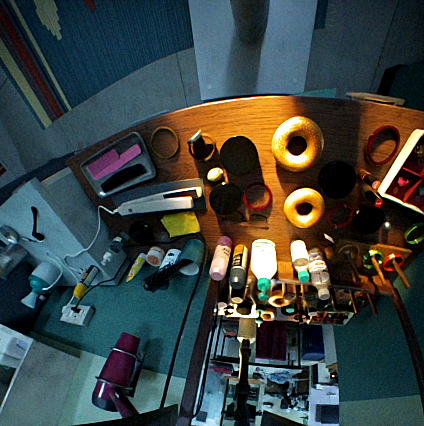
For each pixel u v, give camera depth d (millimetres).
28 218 315
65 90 390
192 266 536
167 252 551
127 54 315
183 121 217
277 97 164
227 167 277
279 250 483
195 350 394
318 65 304
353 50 234
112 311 557
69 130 564
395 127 143
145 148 257
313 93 235
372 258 378
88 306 549
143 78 402
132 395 394
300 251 393
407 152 155
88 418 370
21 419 260
